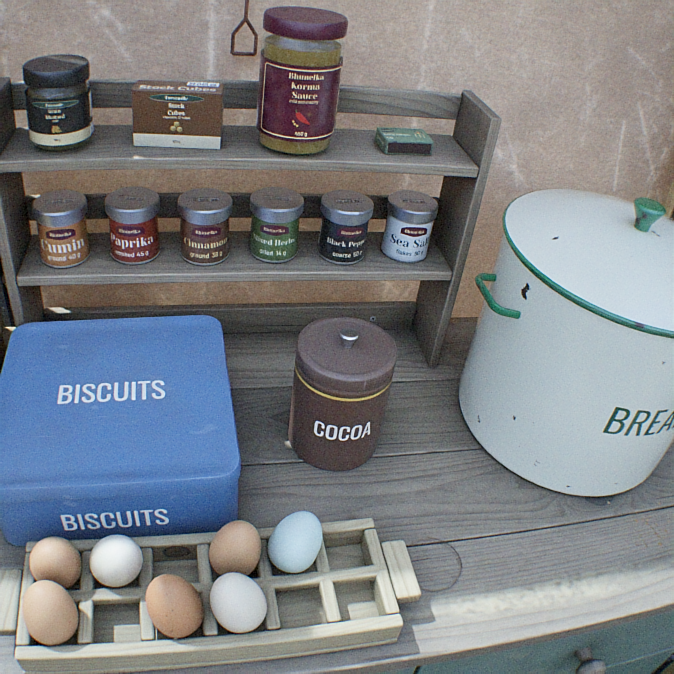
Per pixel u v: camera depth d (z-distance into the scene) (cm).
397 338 86.4
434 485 67.4
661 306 54.3
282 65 56.0
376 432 66.9
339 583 53.7
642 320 53.3
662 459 73.8
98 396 59.6
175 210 71.1
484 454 71.6
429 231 72.5
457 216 71.9
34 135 56.2
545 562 60.9
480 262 93.5
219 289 88.0
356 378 59.6
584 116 81.2
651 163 87.7
